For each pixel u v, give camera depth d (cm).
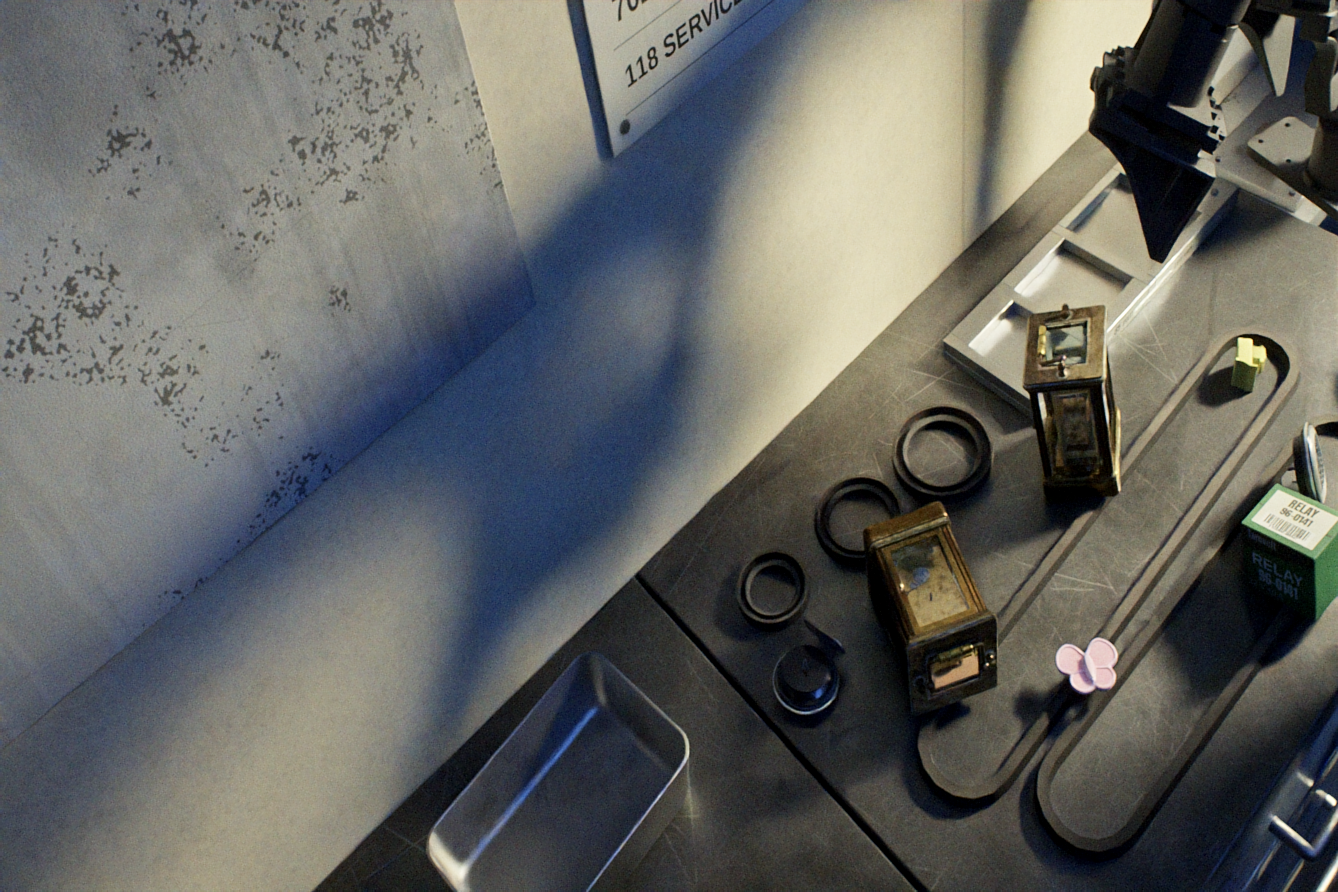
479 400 89.6
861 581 104.8
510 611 101.2
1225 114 158.0
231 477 75.8
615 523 106.4
